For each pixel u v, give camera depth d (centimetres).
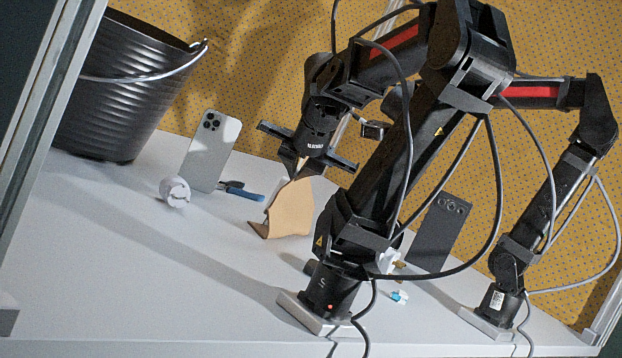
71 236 86.2
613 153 159.0
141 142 127.9
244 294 92.5
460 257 178.4
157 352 71.1
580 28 169.0
